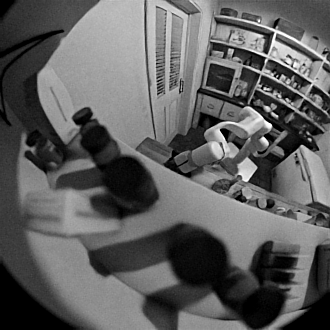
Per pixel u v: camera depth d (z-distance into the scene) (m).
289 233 0.087
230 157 0.972
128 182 0.070
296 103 1.031
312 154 0.849
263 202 0.422
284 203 0.474
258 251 0.082
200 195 0.154
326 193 0.427
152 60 0.523
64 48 0.149
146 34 0.383
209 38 1.095
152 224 0.120
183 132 2.086
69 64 0.195
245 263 0.073
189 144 1.995
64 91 0.152
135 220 0.121
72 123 0.198
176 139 2.062
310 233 0.067
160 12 0.477
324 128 0.825
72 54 0.184
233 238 0.105
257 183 1.467
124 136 0.633
